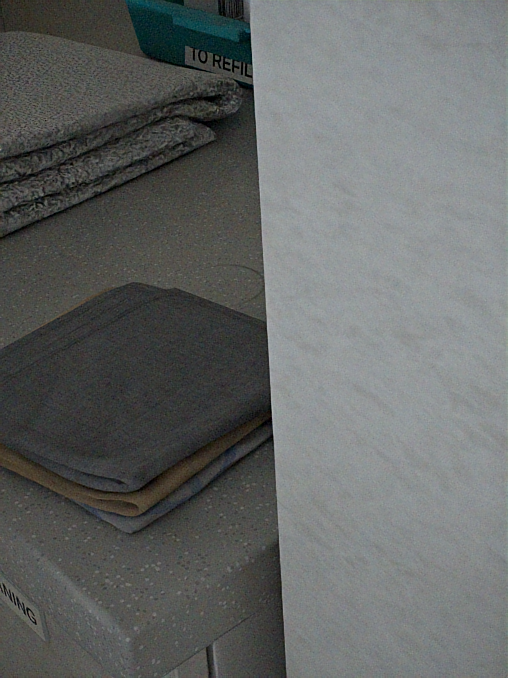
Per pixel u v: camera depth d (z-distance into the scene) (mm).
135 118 808
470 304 323
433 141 310
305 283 378
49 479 514
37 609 586
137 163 813
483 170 300
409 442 369
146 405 555
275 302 395
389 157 325
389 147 323
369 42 313
